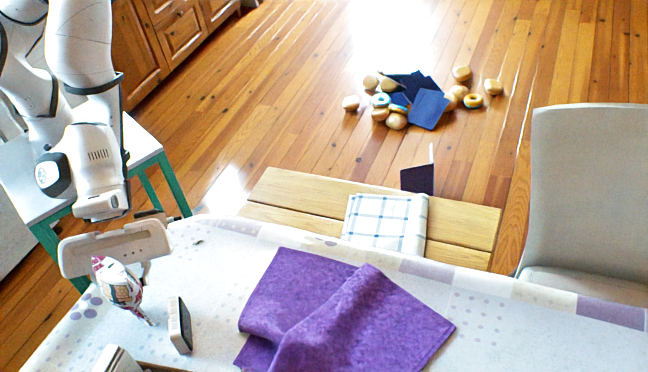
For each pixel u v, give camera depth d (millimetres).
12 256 2123
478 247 1391
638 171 1109
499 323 899
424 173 2032
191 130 2760
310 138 2563
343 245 1062
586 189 1160
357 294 963
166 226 975
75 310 1038
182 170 2528
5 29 1152
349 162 2393
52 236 1710
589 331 863
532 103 2509
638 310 871
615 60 2662
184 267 1093
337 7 3561
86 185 932
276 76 3028
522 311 906
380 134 2506
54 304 2041
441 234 1440
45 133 1317
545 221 1220
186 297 1036
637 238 1170
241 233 1131
